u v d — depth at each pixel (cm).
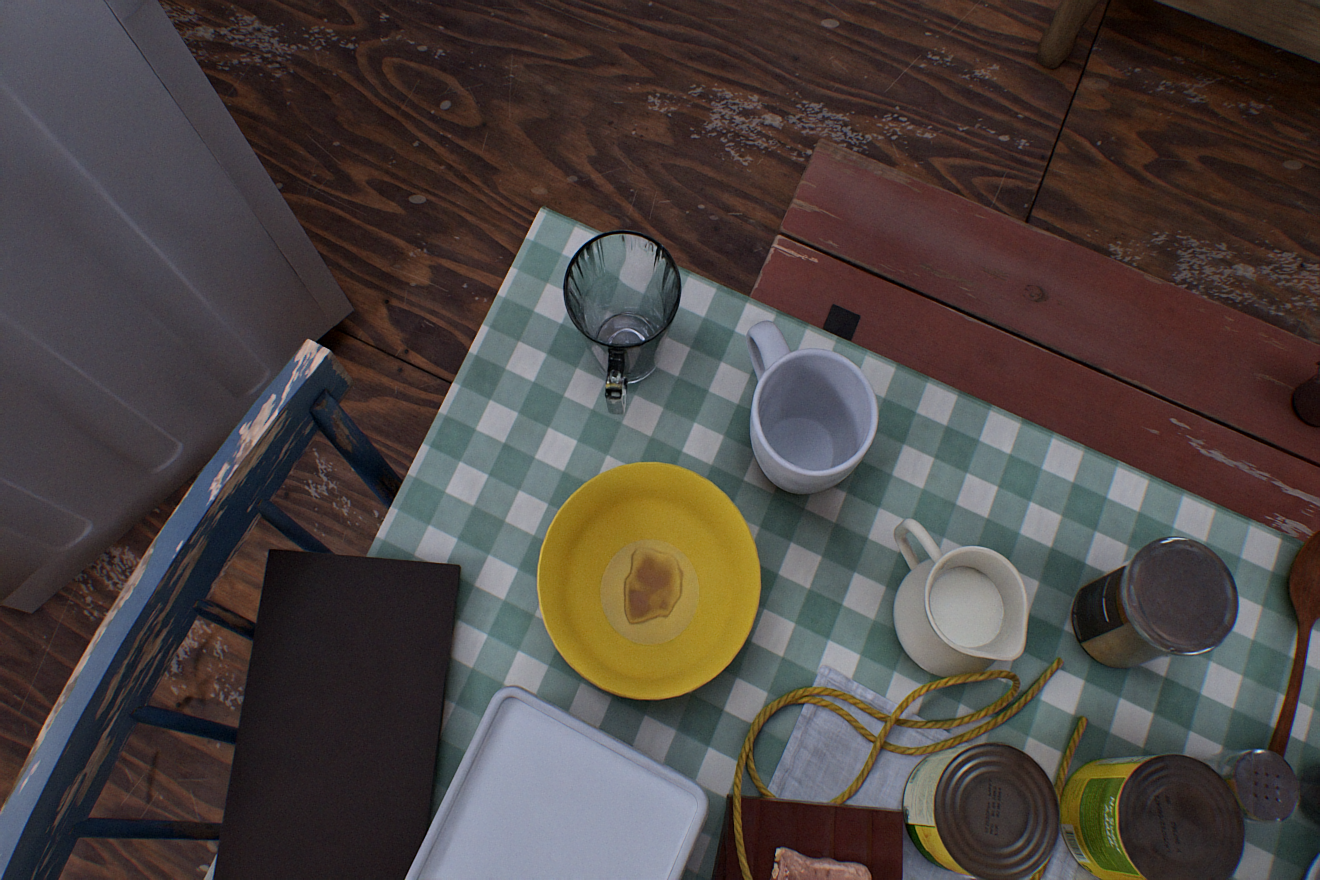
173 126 112.9
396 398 167.6
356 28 185.5
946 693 81.0
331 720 79.7
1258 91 178.5
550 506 85.5
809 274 122.9
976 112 178.6
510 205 176.0
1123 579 71.7
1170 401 118.3
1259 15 154.3
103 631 71.3
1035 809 69.2
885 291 122.1
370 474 89.2
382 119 180.7
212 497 73.9
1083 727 79.7
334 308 160.1
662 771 70.8
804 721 80.6
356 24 185.7
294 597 82.2
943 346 120.2
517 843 70.9
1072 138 176.9
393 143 179.4
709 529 82.2
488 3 186.3
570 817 71.3
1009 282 122.1
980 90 179.7
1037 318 120.8
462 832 71.2
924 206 124.8
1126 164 175.5
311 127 180.6
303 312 155.0
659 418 87.2
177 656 157.8
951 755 71.6
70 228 113.1
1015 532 84.1
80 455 141.2
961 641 76.3
